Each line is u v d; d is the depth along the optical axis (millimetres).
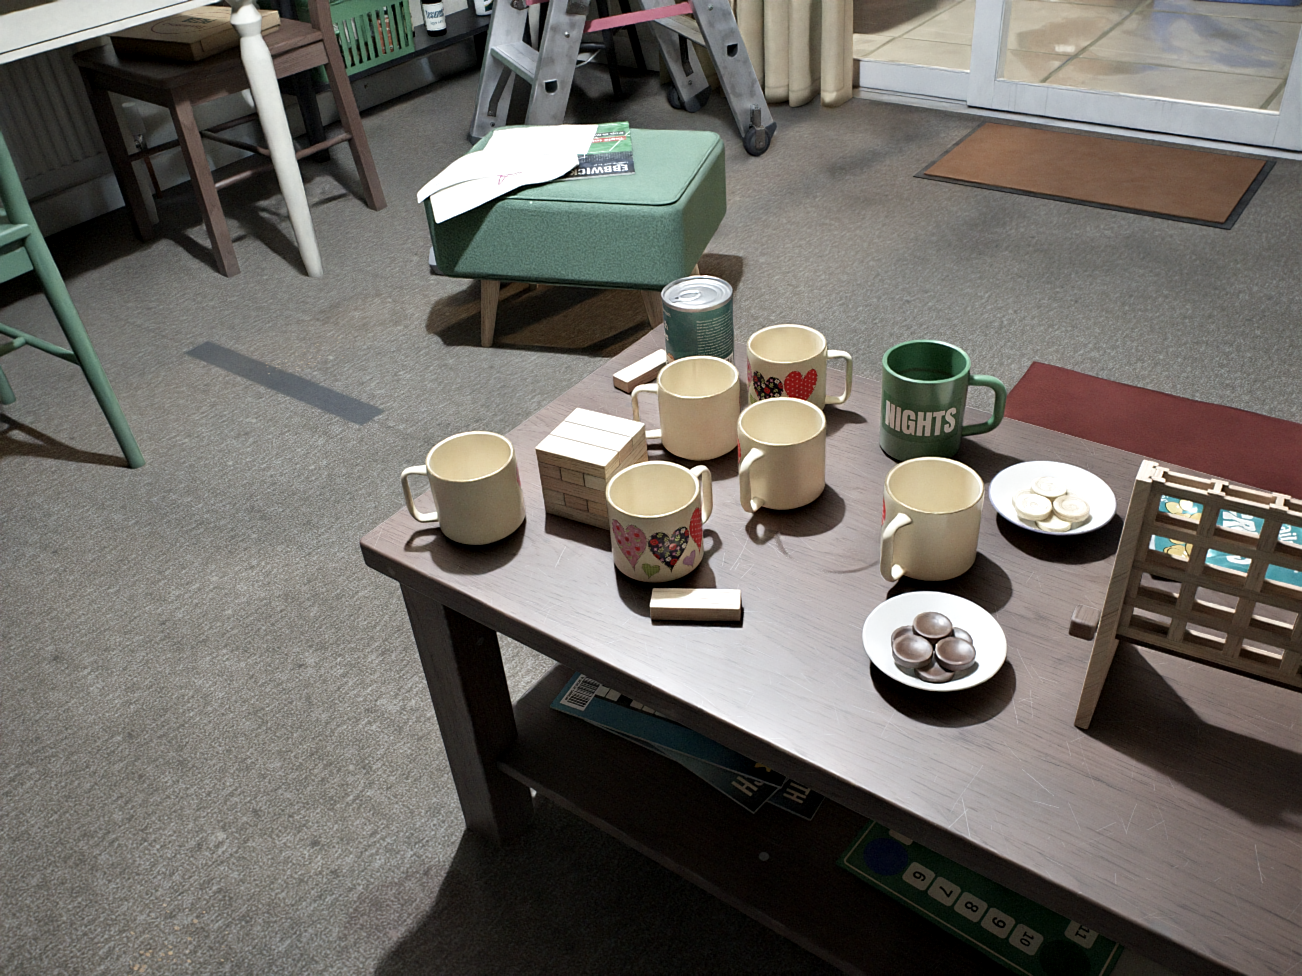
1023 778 783
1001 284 2324
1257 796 758
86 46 2646
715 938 1183
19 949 1232
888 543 907
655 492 1005
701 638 918
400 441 2004
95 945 1229
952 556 928
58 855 1330
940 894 1045
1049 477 1022
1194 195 2593
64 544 1827
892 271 2407
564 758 1213
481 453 1060
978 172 2795
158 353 2343
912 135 3059
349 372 2220
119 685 1554
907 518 912
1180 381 1981
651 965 1164
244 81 2504
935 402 1041
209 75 2423
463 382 2157
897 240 2530
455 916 1226
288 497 1889
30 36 1943
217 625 1640
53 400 2214
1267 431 1831
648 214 1932
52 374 2301
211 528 1834
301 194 2477
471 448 1056
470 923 1218
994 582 947
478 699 1160
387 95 3652
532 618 951
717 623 930
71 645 1628
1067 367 2045
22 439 2102
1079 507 985
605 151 2088
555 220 1988
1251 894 700
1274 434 1823
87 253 2803
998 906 1031
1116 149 2852
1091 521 981
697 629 926
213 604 1679
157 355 2336
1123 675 853
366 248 2705
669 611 931
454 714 1175
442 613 1071
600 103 3476
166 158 3111
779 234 2601
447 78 3812
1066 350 2094
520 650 1553
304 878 1280
